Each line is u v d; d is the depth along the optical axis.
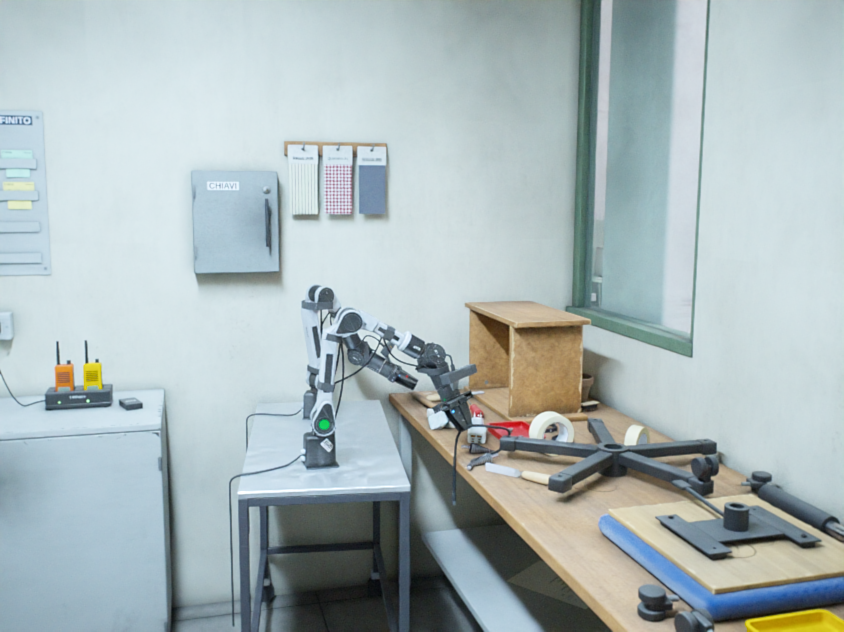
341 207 2.926
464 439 2.518
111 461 2.432
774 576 1.501
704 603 1.450
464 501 3.249
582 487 2.113
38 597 2.427
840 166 1.877
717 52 2.294
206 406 2.934
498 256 3.154
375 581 3.086
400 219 3.033
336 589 3.141
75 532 2.431
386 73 2.950
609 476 2.195
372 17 2.912
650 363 2.678
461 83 3.028
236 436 2.976
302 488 2.115
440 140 3.035
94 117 2.714
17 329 2.736
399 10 2.934
